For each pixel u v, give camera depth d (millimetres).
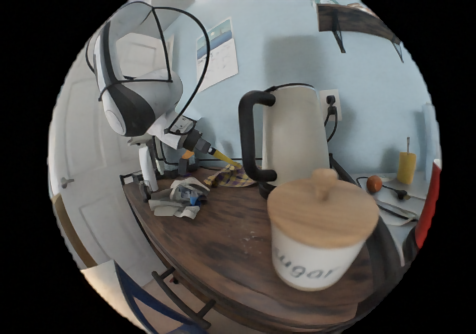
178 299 82
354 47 206
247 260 103
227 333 214
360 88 255
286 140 188
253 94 164
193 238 140
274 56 372
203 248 123
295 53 331
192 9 470
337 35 219
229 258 107
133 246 498
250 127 167
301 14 244
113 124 116
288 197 89
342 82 284
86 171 314
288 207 76
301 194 90
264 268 91
